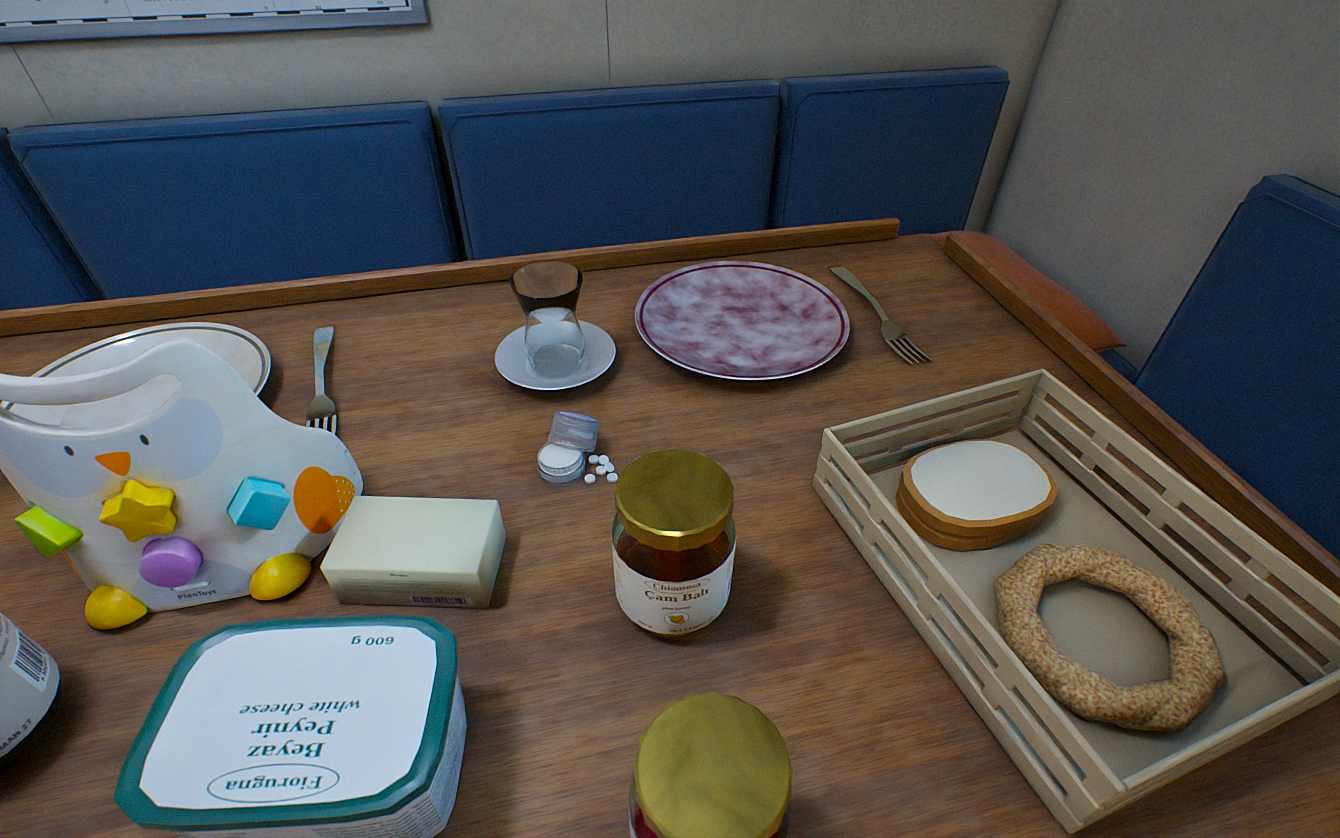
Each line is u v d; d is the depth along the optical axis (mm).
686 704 299
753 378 600
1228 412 904
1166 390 992
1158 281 1069
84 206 963
